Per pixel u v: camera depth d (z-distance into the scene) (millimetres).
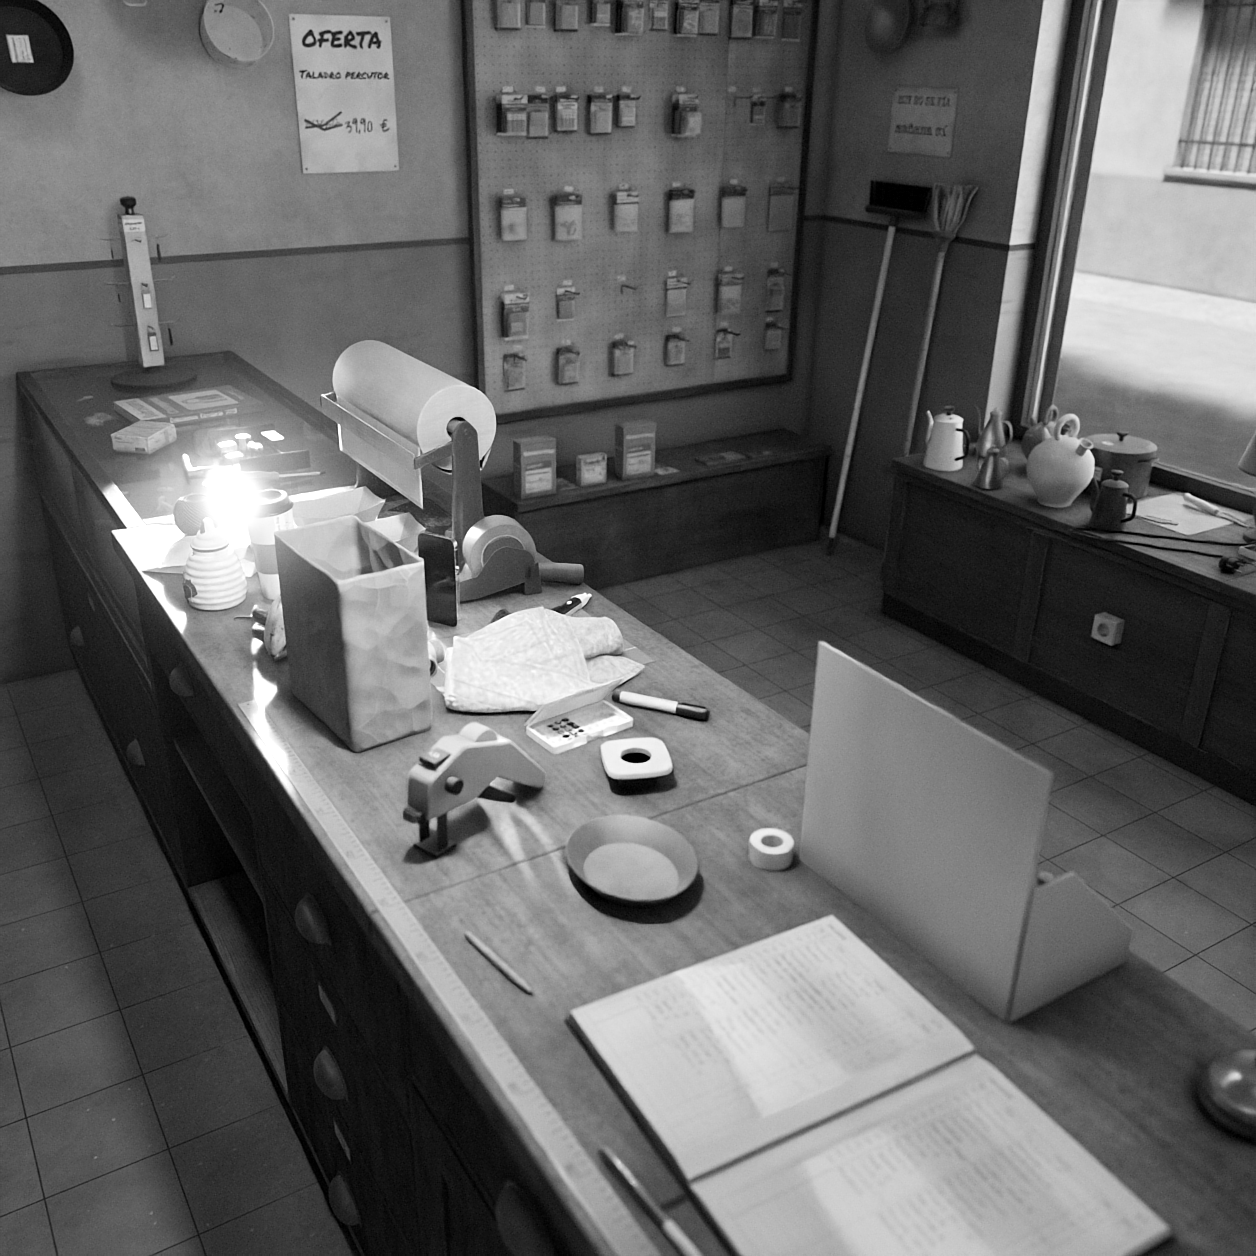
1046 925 1116
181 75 3349
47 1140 2149
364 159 3685
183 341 3604
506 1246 1207
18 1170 2091
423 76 3691
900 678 3802
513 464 4343
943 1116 1030
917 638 4067
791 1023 1120
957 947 1180
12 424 3443
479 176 3863
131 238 3161
